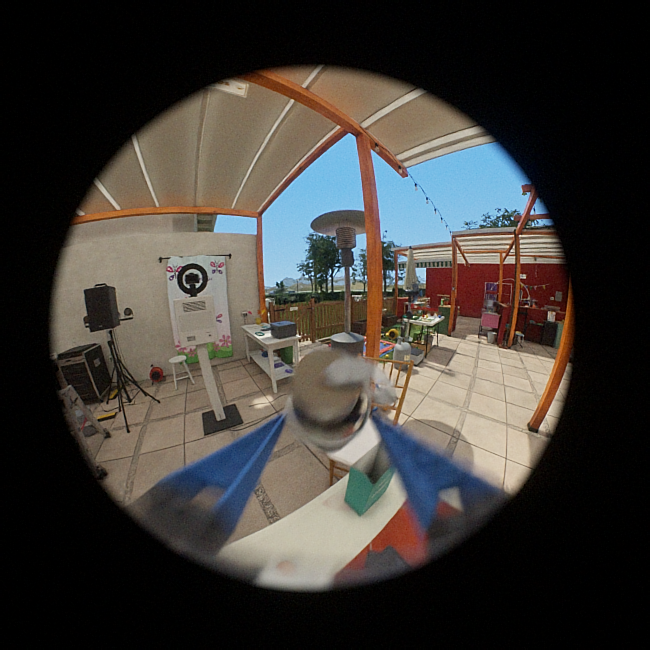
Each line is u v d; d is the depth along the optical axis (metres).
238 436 1.399
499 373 1.927
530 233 1.866
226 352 3.068
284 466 1.106
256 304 3.383
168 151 0.971
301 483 0.958
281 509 0.755
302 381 0.094
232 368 2.932
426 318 3.128
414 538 0.208
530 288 4.417
